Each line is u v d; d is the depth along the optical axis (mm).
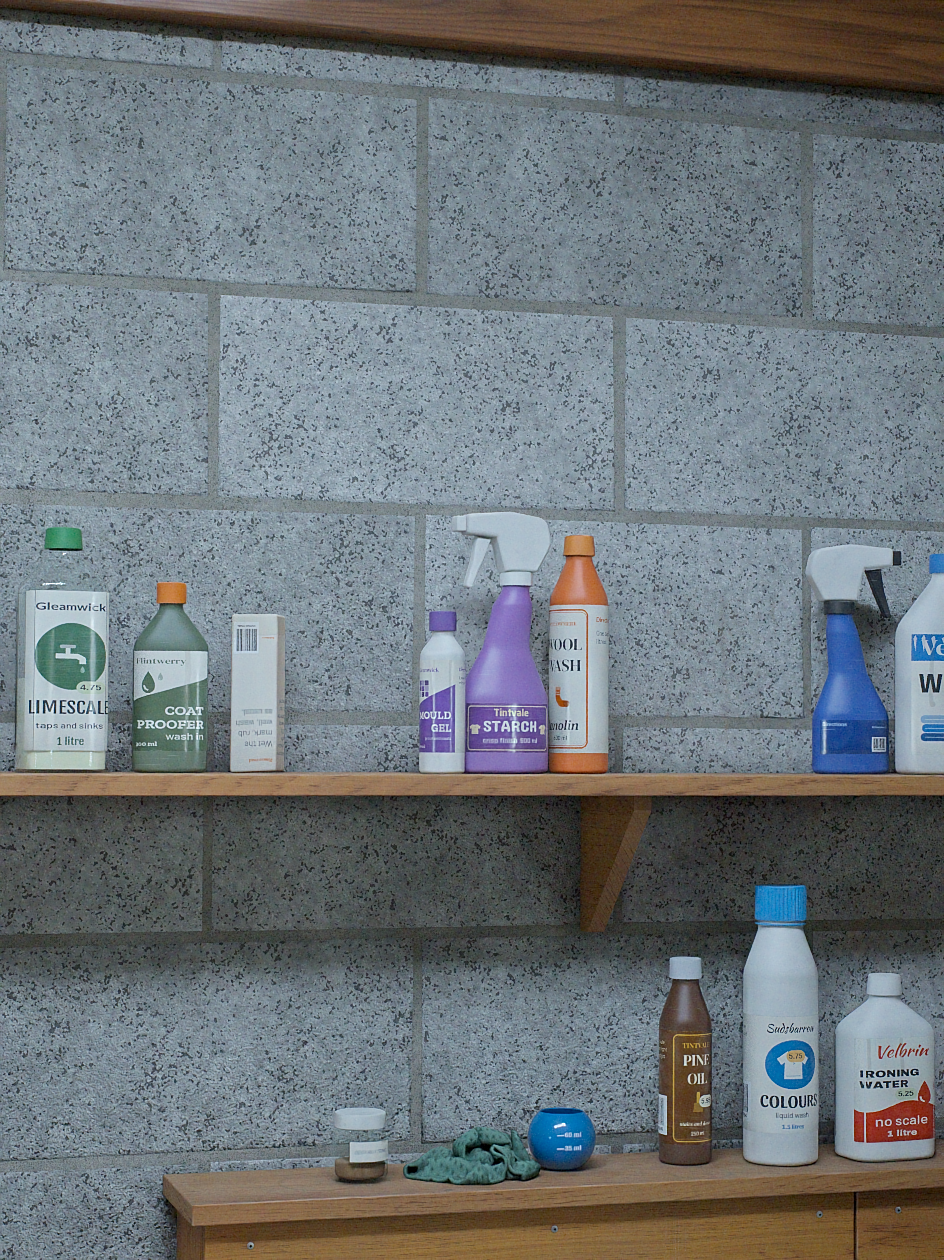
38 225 2475
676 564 2663
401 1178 2452
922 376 2760
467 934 2577
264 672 2430
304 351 2551
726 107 2702
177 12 2491
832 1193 2515
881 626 2731
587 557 2538
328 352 2559
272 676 2429
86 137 2494
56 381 2474
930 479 2757
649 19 2641
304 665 2538
